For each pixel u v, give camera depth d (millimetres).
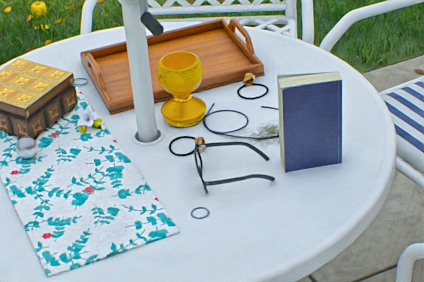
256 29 2337
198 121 2029
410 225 2823
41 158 1963
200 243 1730
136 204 1824
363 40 3702
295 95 1793
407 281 1864
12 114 1996
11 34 3854
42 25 3961
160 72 1976
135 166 1928
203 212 1799
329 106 1818
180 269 1678
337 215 1767
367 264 2703
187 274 1667
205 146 1911
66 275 1683
